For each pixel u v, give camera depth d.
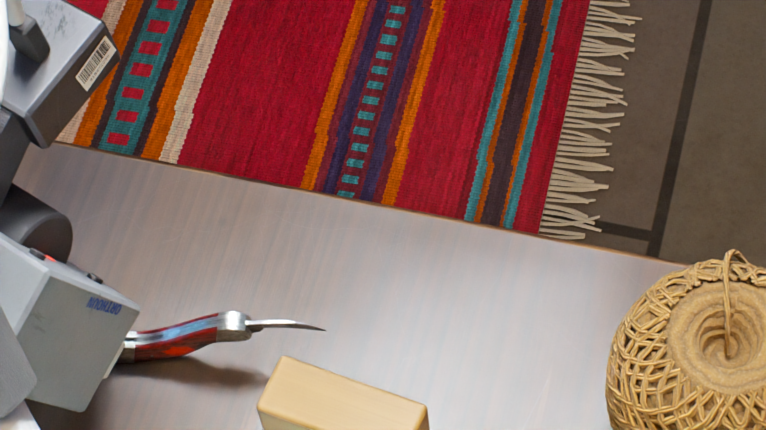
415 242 0.717
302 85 1.733
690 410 0.595
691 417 0.595
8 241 0.573
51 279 0.562
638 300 0.633
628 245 1.619
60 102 0.576
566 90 1.707
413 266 0.711
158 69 1.757
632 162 1.665
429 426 0.650
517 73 1.722
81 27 0.576
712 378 0.596
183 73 1.752
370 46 1.752
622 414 0.626
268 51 1.758
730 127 1.677
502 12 1.762
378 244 0.717
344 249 0.717
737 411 0.593
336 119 1.709
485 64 1.730
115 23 1.792
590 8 1.760
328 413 0.638
